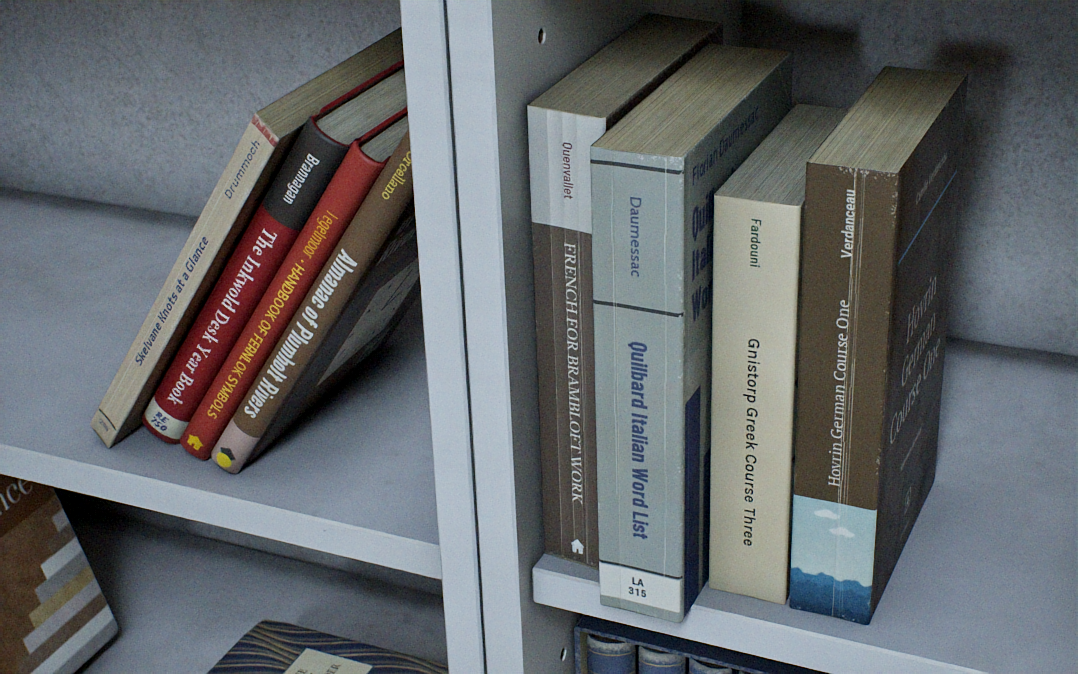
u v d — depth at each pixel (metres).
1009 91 0.807
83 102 1.053
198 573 1.133
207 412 0.764
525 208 0.637
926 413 0.699
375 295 0.751
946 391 0.819
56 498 1.027
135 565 1.144
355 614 1.085
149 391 0.784
